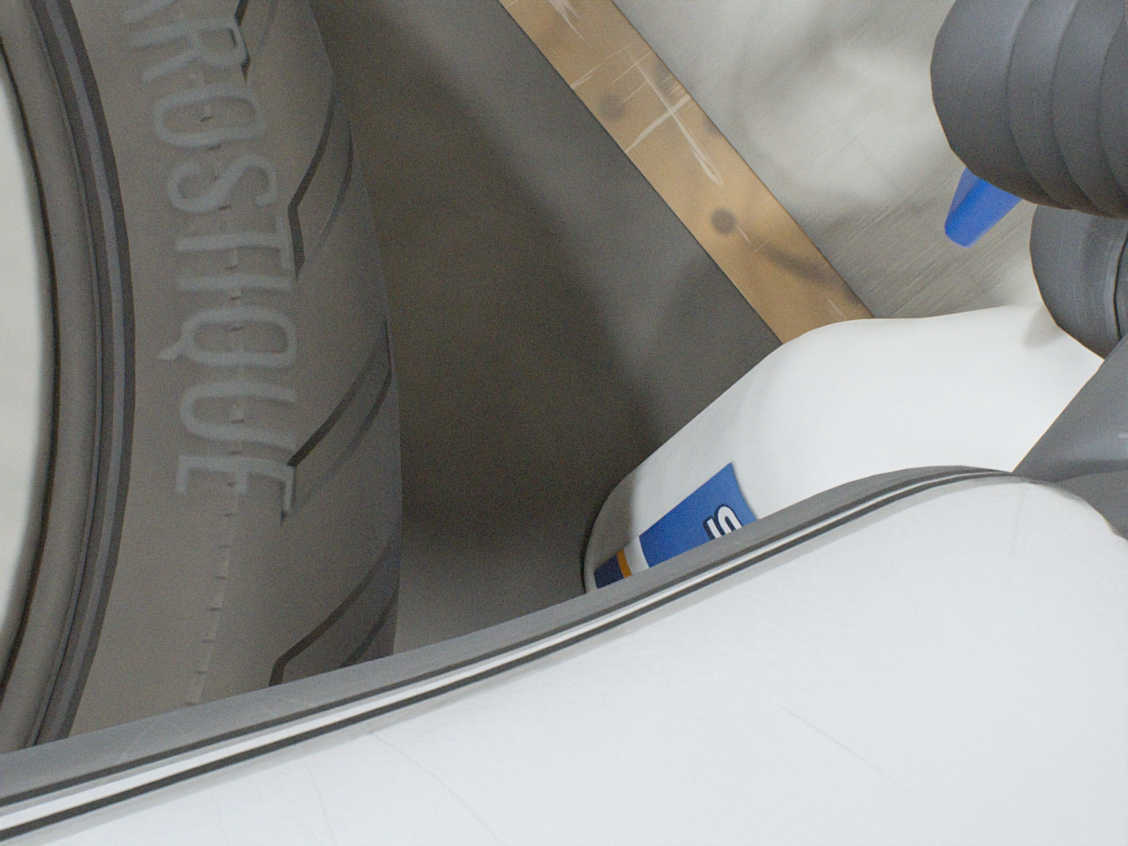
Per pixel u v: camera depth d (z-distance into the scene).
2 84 0.508
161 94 0.512
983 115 0.215
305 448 0.498
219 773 0.115
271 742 0.117
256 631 0.483
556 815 0.114
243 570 0.485
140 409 0.493
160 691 0.475
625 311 0.673
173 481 0.489
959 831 0.116
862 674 0.118
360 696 0.120
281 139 0.517
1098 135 0.206
